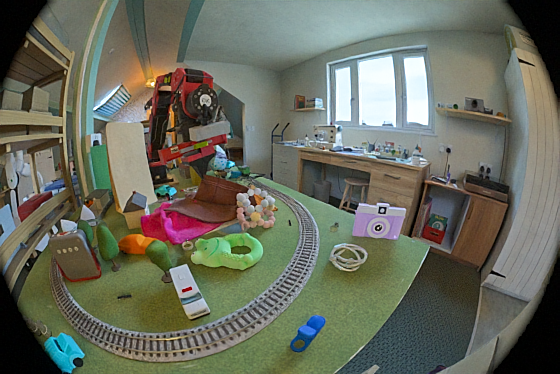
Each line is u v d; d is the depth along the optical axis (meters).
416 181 1.066
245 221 0.363
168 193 0.518
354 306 0.167
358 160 1.510
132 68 2.263
